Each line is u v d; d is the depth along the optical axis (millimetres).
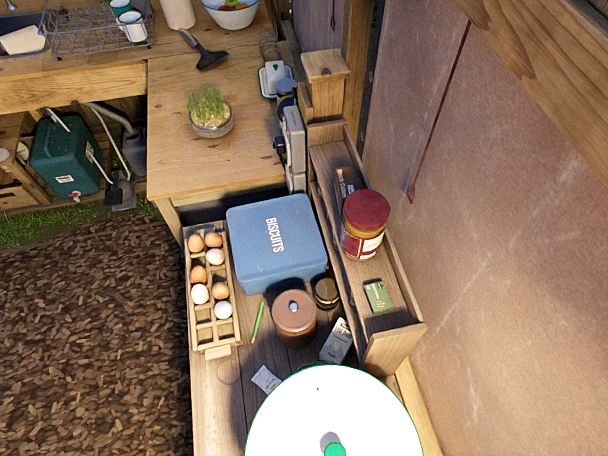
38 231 2196
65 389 1737
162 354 1815
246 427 840
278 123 1353
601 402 384
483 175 507
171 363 1792
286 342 901
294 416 618
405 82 689
